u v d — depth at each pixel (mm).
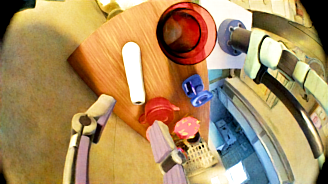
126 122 358
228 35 261
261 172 1210
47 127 87
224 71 1252
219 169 693
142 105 319
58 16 103
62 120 124
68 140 123
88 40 152
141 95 254
